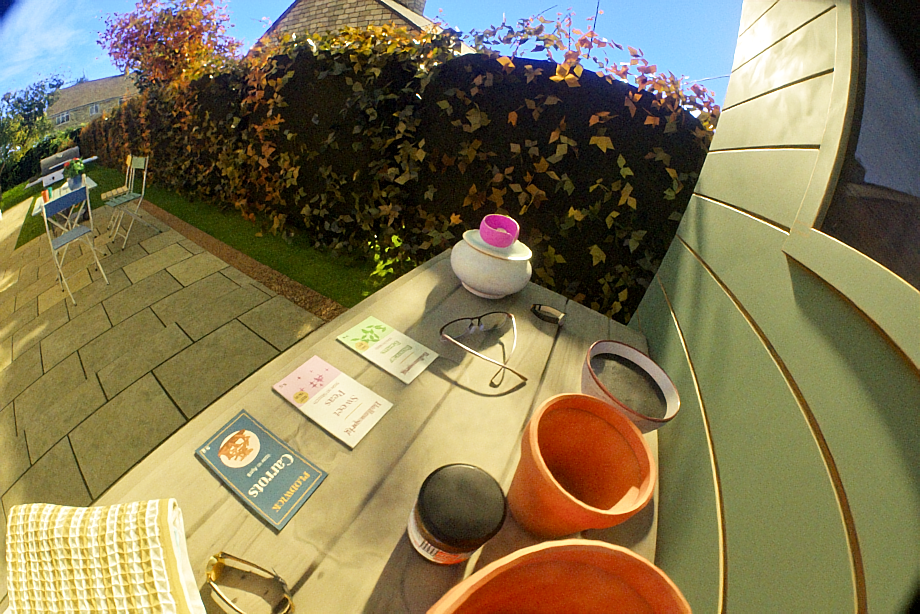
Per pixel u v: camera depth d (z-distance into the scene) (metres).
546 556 0.132
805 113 0.150
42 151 5.507
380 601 0.192
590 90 1.173
